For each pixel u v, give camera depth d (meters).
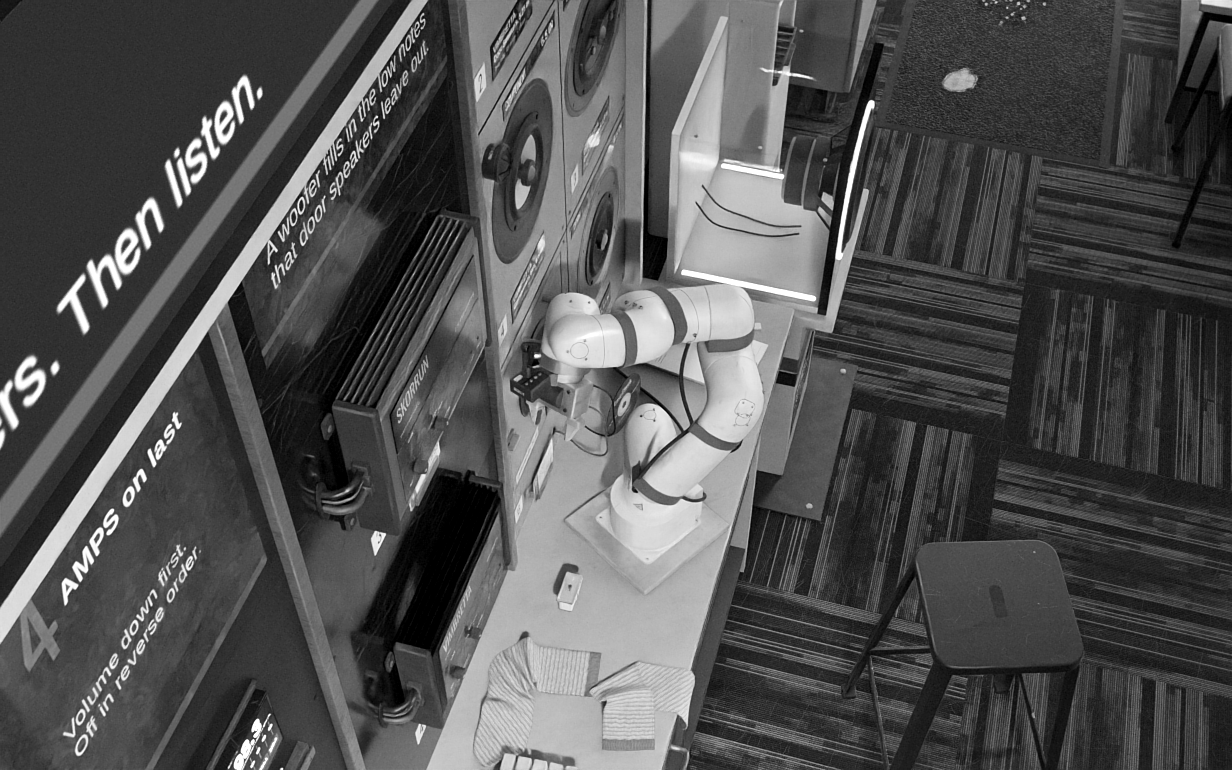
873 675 2.996
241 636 1.351
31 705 1.016
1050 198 4.330
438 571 1.891
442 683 1.890
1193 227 4.249
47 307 0.724
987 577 2.647
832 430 3.710
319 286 1.354
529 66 1.860
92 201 0.743
